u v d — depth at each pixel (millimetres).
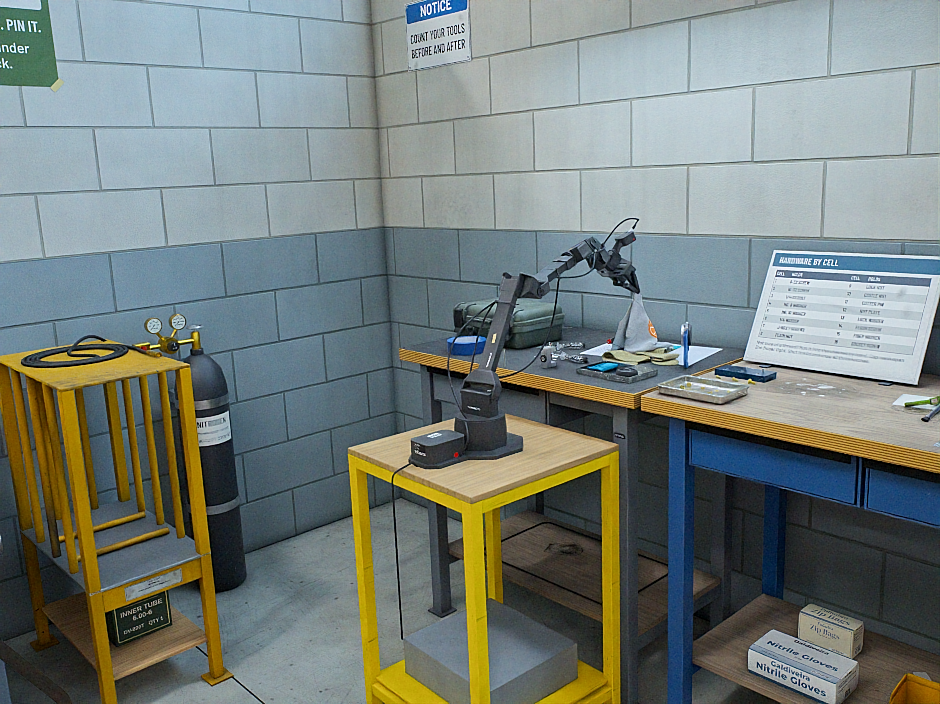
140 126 2863
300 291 3361
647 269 2646
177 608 2931
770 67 2249
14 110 2601
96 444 2891
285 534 3451
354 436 3627
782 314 2229
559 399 2262
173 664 2589
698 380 2051
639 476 2807
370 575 2166
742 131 2337
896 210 2076
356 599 2938
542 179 2902
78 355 2482
